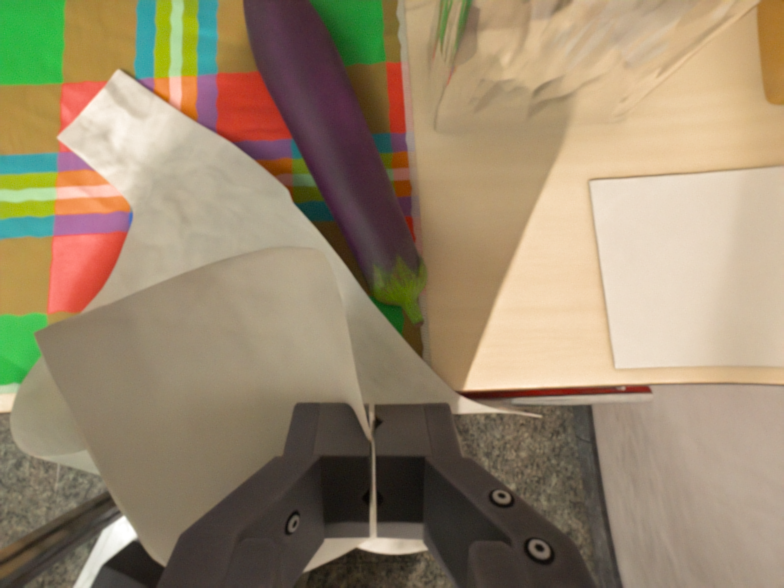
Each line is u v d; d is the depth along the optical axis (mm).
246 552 64
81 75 328
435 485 80
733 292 282
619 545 940
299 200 305
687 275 285
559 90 311
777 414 572
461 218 299
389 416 92
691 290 283
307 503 81
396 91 315
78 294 301
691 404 697
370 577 1038
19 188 315
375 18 326
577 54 315
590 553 1027
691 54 311
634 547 888
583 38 317
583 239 293
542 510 1045
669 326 280
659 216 292
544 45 317
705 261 286
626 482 890
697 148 300
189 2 334
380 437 86
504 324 286
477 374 282
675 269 286
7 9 339
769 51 303
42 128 322
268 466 80
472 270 293
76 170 316
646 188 295
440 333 287
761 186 292
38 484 1105
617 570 954
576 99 310
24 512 1096
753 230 288
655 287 284
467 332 287
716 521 684
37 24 336
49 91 327
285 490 74
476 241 296
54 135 321
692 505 722
